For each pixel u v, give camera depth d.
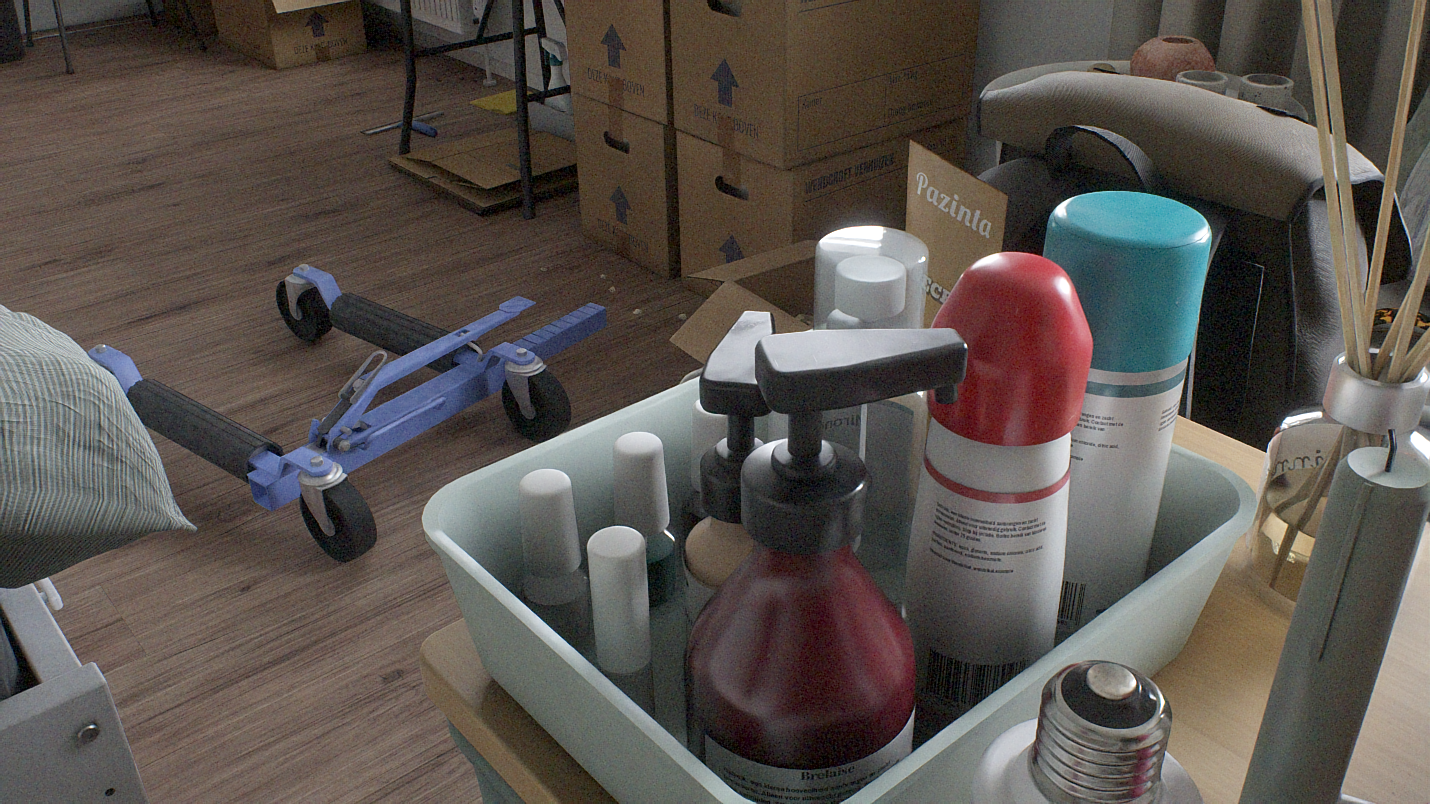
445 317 2.416
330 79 3.886
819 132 2.159
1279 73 1.952
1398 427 0.399
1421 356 0.393
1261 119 0.806
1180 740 0.386
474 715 0.401
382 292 2.520
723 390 0.351
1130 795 0.254
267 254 2.697
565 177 2.997
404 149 3.232
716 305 1.934
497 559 0.421
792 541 0.295
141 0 4.690
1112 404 0.359
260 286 2.554
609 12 2.385
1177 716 0.395
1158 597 0.356
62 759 0.911
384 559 1.751
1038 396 0.312
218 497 1.891
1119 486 0.373
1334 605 0.265
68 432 0.909
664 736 0.307
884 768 0.321
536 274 2.584
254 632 1.620
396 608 1.658
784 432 0.453
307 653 1.583
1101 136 0.779
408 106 3.169
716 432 0.428
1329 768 0.286
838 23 2.088
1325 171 0.391
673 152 2.422
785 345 0.288
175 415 1.873
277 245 2.740
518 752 0.386
